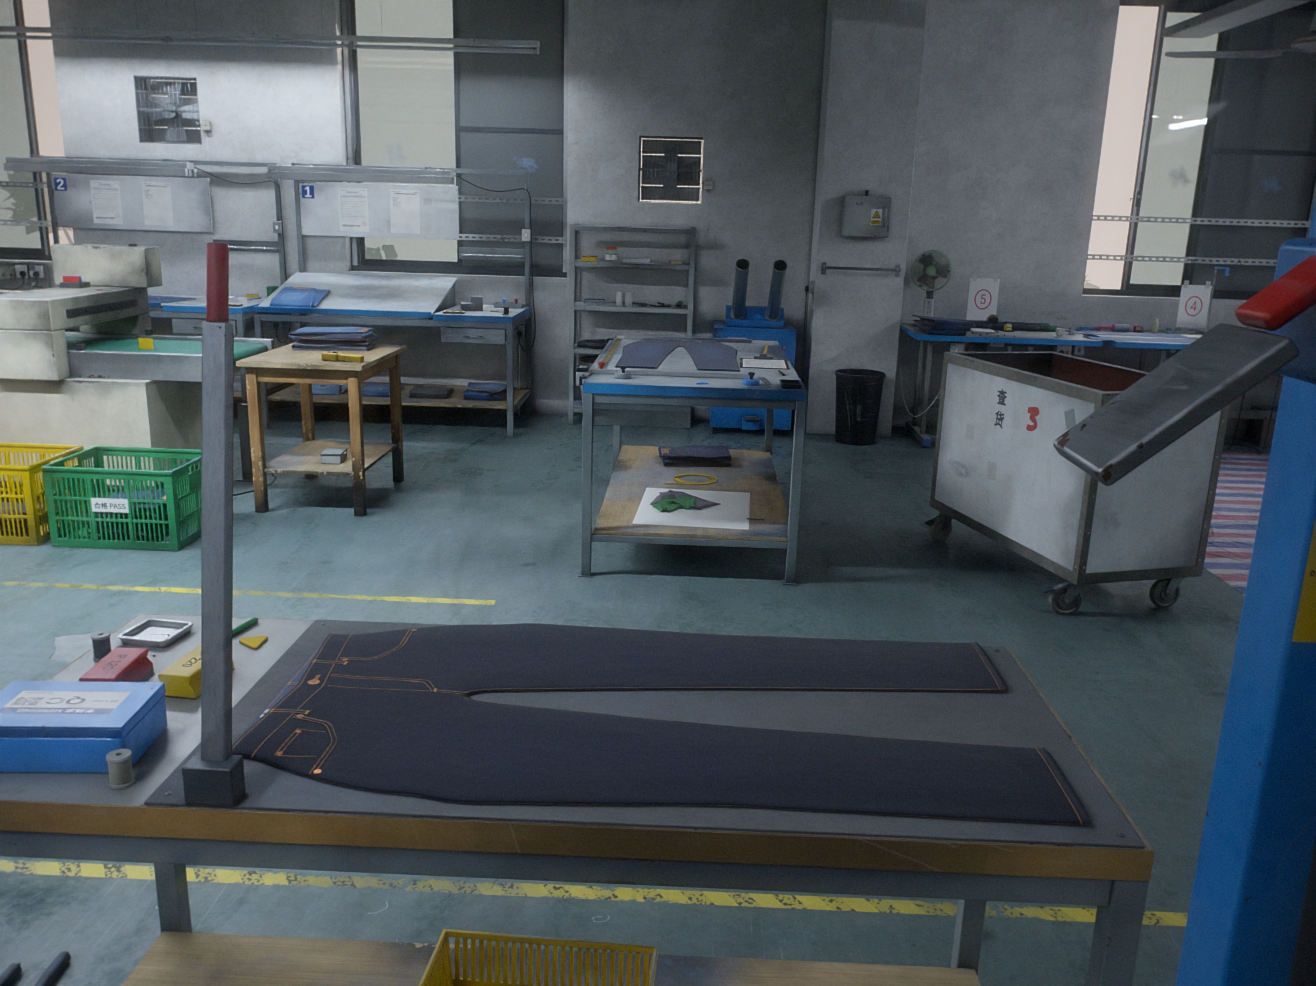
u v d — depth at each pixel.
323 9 7.339
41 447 4.992
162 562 4.521
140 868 2.466
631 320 7.812
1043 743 1.484
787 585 4.478
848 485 6.168
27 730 1.319
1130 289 7.790
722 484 5.290
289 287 7.315
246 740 1.407
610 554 4.807
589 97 7.431
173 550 4.663
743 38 7.304
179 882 1.956
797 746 1.445
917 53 6.923
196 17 7.377
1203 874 0.762
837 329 7.387
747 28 7.287
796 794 1.327
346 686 1.577
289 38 7.040
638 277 7.732
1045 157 7.439
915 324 7.358
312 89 7.473
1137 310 7.684
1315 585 0.657
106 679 1.521
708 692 1.609
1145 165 7.570
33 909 2.315
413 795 1.301
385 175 7.146
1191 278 7.727
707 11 7.268
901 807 1.305
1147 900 2.464
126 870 2.457
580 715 1.514
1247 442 7.761
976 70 7.310
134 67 7.473
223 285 1.233
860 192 7.153
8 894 2.361
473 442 6.978
